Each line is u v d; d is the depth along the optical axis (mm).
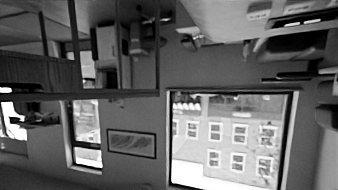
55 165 3793
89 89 826
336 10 139
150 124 2739
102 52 2374
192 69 2344
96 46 2587
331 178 1712
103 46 2351
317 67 1600
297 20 155
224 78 2213
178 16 1443
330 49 1072
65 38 3063
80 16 2144
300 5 122
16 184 3679
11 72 613
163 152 2739
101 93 875
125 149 2999
